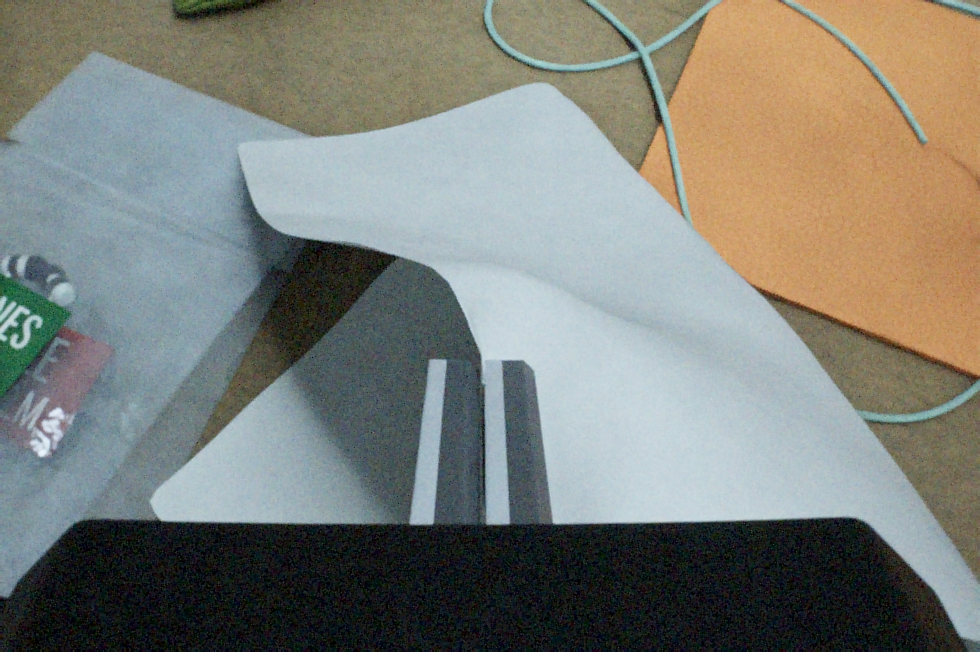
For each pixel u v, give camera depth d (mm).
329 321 372
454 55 436
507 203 339
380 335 364
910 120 415
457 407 139
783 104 420
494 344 166
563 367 166
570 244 318
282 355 365
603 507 160
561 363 166
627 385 168
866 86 427
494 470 123
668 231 333
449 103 423
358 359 361
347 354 363
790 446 204
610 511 159
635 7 452
